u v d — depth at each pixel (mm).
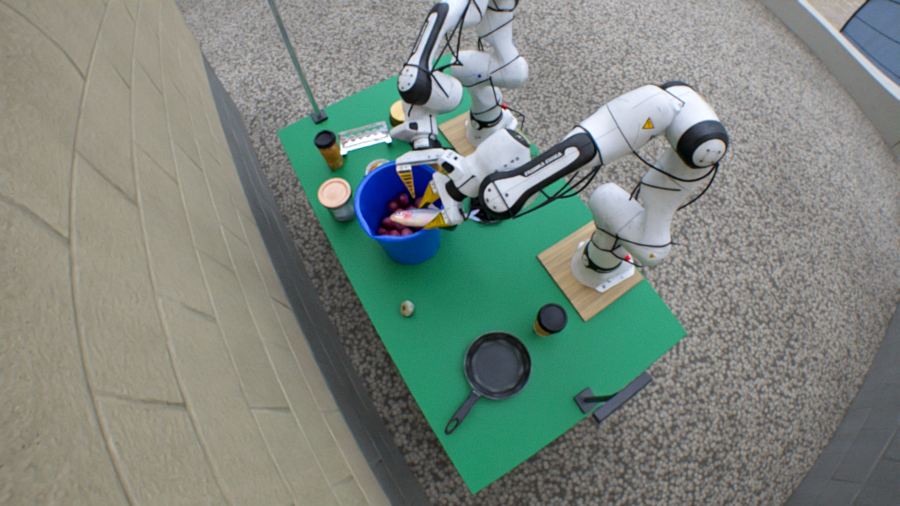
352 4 3029
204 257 823
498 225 1361
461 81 1217
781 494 1496
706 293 1997
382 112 1575
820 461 1493
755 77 2764
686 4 3158
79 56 470
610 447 1687
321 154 1487
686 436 1692
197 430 468
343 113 1575
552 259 1299
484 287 1269
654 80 2667
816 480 1376
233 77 2685
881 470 1103
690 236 2140
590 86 2617
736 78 2736
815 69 2948
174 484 344
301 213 2190
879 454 1160
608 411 828
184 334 575
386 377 1826
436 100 917
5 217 238
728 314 1945
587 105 2540
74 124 434
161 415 404
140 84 822
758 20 3189
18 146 278
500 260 1307
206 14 3107
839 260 2073
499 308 1240
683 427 1711
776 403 1727
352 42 2808
